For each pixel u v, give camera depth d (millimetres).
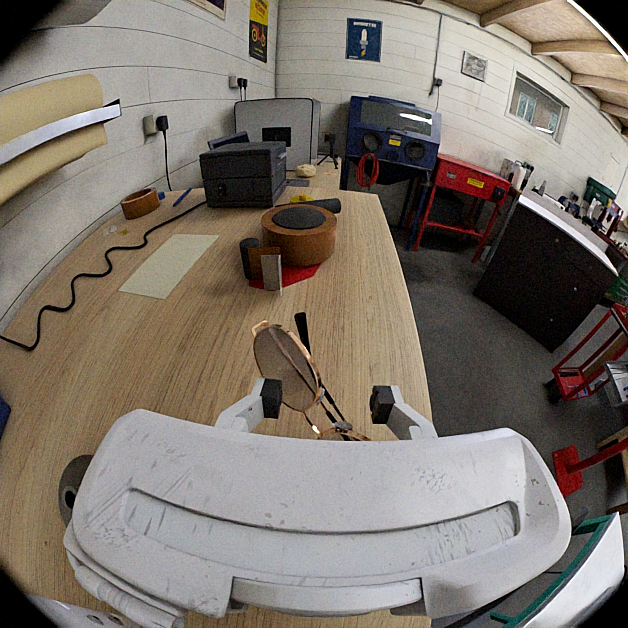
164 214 460
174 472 64
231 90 890
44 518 62
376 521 56
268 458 77
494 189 1487
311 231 291
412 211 2218
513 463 67
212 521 53
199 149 832
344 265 333
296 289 293
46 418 135
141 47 269
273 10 812
